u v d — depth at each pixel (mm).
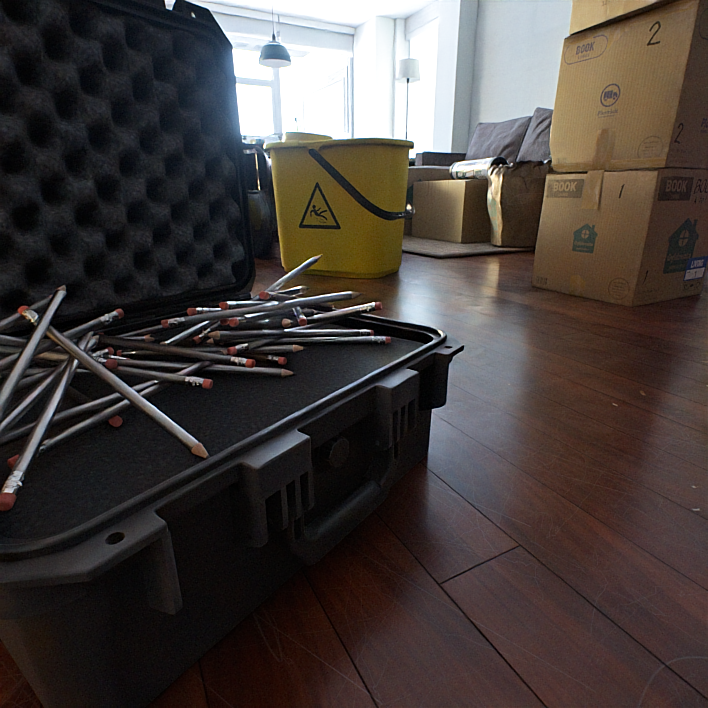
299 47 6549
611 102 1087
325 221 1511
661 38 981
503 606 315
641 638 291
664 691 260
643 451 501
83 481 251
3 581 174
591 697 258
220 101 562
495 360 776
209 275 599
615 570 344
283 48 4896
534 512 407
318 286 1406
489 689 262
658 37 985
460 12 4925
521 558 356
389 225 1507
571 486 442
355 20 6513
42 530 214
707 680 266
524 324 985
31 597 181
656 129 1018
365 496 353
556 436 533
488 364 758
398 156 1432
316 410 303
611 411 592
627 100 1057
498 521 396
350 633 296
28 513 226
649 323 986
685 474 460
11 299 432
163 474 256
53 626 207
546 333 922
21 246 421
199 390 366
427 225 2699
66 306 466
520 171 2058
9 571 177
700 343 854
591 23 1083
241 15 6063
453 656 281
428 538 377
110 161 464
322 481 341
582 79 1136
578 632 296
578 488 439
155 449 281
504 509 411
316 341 470
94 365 296
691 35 936
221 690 263
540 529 386
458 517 401
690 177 1080
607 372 720
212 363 383
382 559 356
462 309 1116
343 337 472
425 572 343
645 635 293
